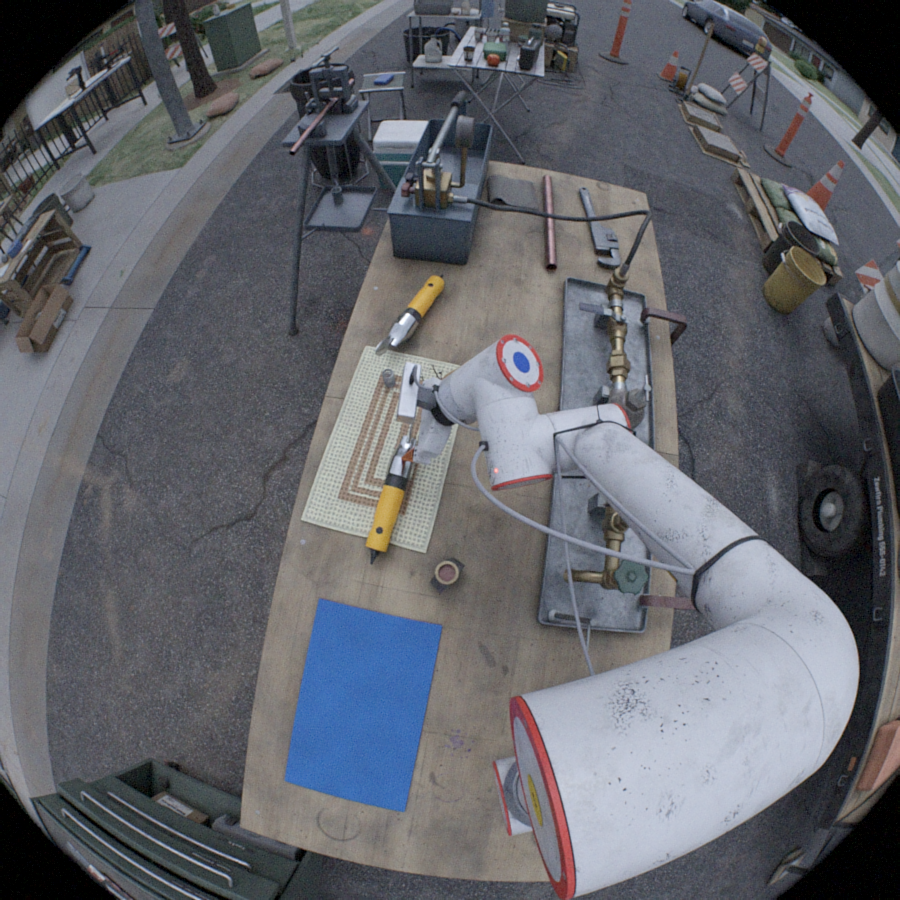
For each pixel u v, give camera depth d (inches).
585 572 25.66
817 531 57.48
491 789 23.36
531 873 20.69
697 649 7.05
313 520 29.40
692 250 85.61
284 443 67.33
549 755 5.44
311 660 26.11
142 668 53.73
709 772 4.66
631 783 4.80
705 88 117.15
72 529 60.85
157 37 60.75
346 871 43.98
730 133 115.06
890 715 28.75
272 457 66.49
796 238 78.07
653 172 96.65
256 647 56.40
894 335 41.92
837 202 108.43
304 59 126.42
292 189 89.93
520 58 65.34
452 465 31.09
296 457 66.56
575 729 5.81
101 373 72.19
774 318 79.96
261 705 24.95
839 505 54.09
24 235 65.69
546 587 28.09
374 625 27.08
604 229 38.88
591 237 39.42
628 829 4.36
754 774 4.49
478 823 22.41
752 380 73.62
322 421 32.11
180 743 49.95
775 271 76.75
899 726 23.61
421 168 28.14
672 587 28.16
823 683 5.09
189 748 49.82
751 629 6.98
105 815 23.09
